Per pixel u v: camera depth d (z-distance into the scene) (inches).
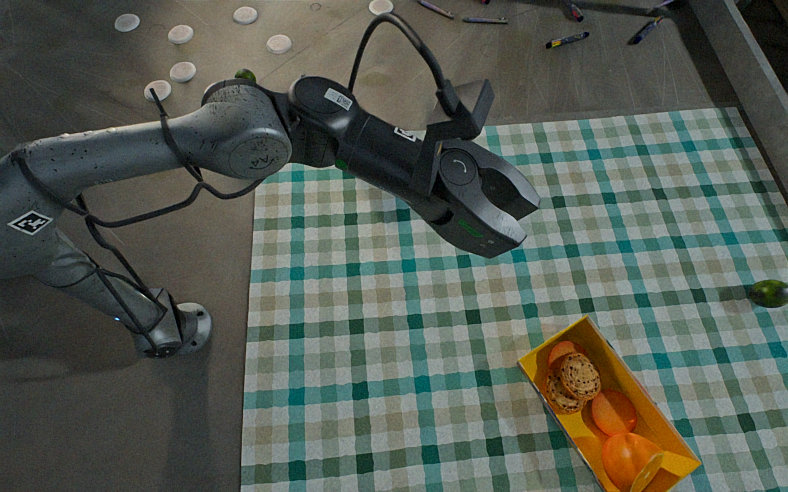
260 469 23.97
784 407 25.47
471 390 25.72
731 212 30.61
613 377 25.89
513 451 24.43
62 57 36.06
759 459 24.29
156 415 25.17
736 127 33.57
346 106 12.55
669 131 33.36
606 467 22.48
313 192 30.97
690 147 32.79
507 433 24.80
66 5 38.50
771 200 31.02
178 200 30.80
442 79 7.91
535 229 29.89
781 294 25.85
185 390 25.73
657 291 28.18
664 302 27.91
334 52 36.53
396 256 29.06
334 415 25.10
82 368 26.18
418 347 26.54
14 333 26.98
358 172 13.36
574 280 28.44
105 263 28.87
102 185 31.24
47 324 27.22
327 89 12.56
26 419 25.03
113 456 24.31
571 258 29.02
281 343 26.69
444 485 23.62
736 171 31.97
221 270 28.74
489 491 23.64
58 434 24.73
